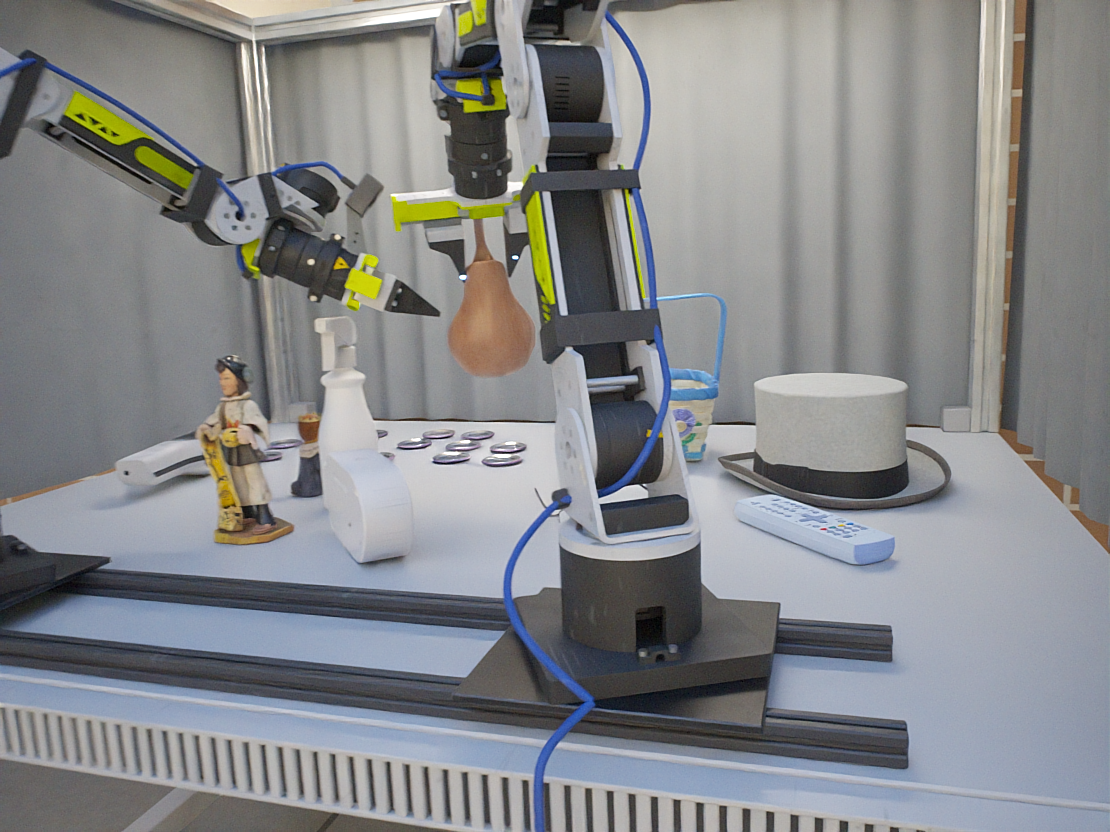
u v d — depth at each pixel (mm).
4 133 753
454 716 567
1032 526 909
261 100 1628
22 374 1220
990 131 1301
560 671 512
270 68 1676
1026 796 464
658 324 613
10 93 751
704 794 483
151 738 591
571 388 592
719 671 546
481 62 837
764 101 1435
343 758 545
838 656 630
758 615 647
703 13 1442
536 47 618
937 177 1382
